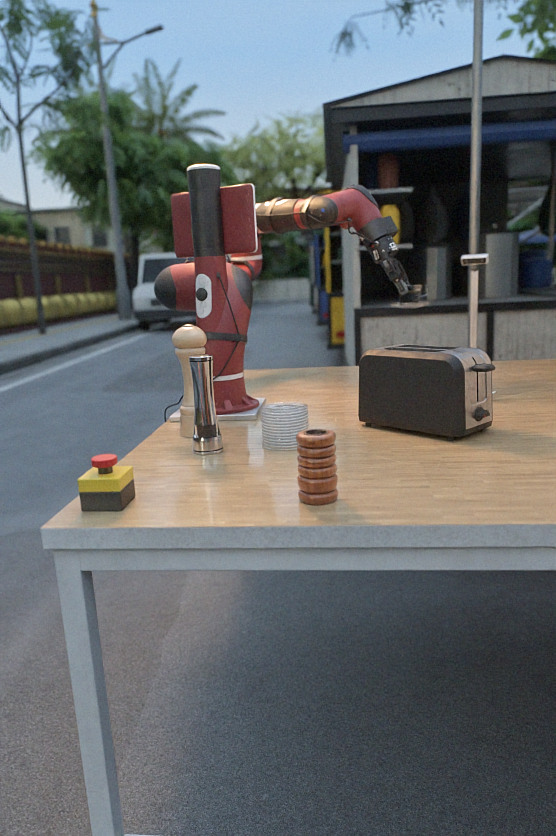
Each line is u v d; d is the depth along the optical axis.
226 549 0.926
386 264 1.749
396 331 3.791
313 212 1.747
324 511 0.946
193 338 1.393
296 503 0.986
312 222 1.767
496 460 1.153
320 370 2.359
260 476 1.130
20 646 2.112
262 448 1.315
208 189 1.541
